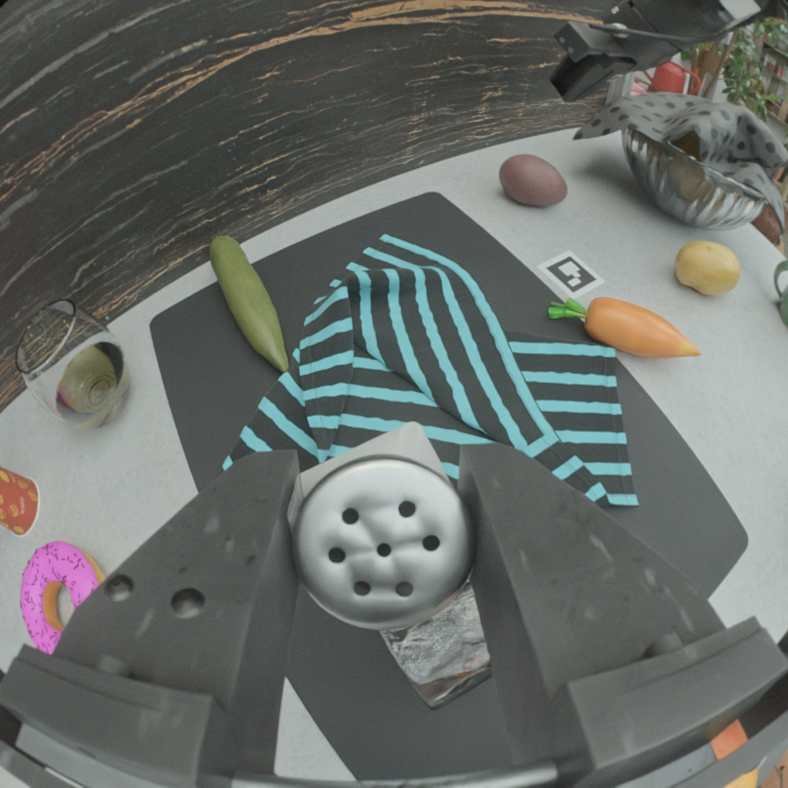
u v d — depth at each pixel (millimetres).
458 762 193
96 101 202
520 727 51
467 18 313
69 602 241
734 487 268
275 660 66
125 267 343
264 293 337
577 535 73
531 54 390
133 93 219
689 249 337
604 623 53
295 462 103
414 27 302
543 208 429
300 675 225
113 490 288
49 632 200
